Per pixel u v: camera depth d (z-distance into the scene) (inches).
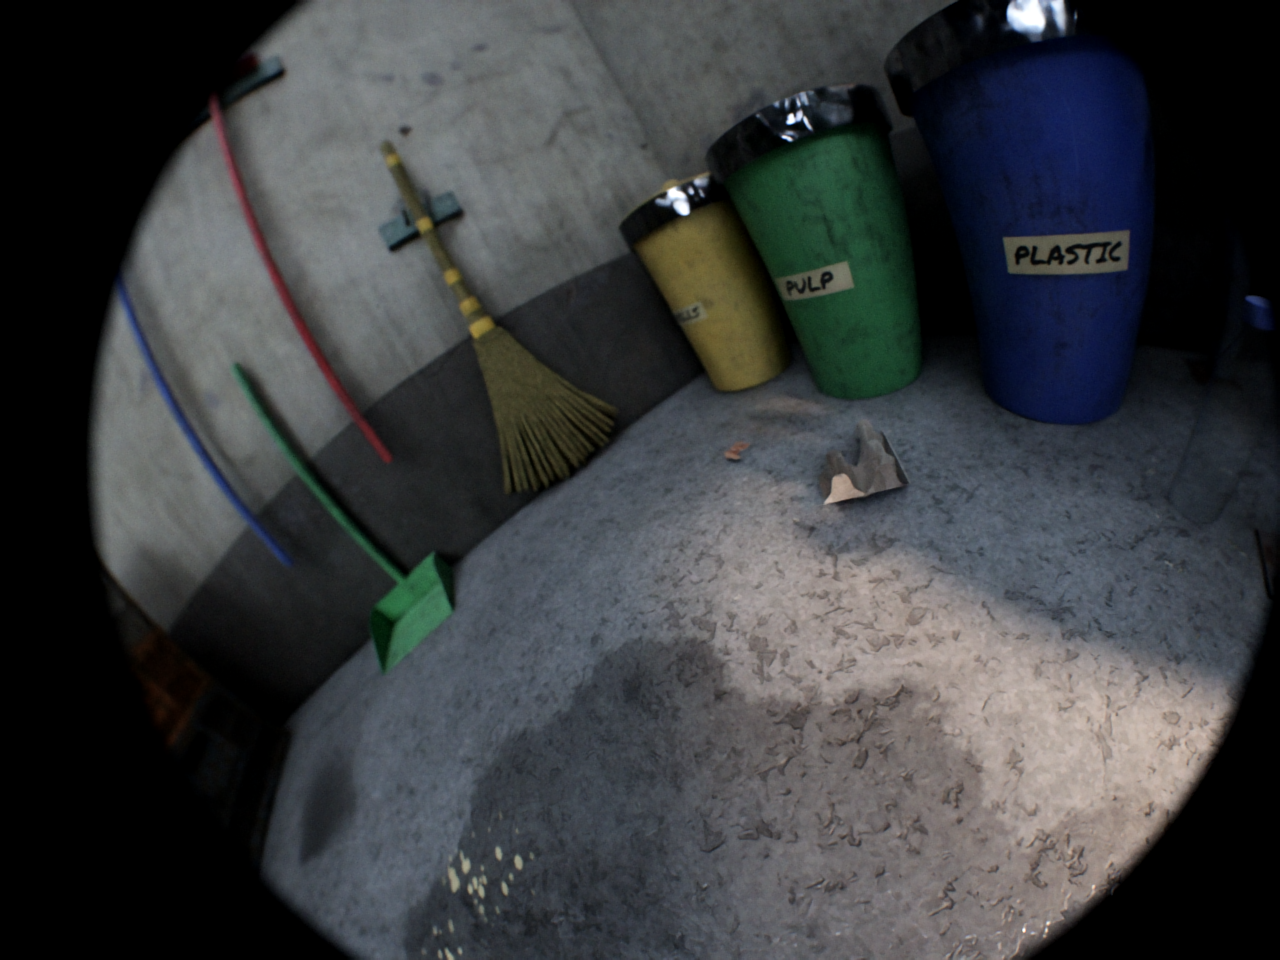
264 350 14.45
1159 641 3.43
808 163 12.45
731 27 14.94
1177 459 5.67
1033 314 9.35
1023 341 10.50
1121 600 5.00
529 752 10.09
